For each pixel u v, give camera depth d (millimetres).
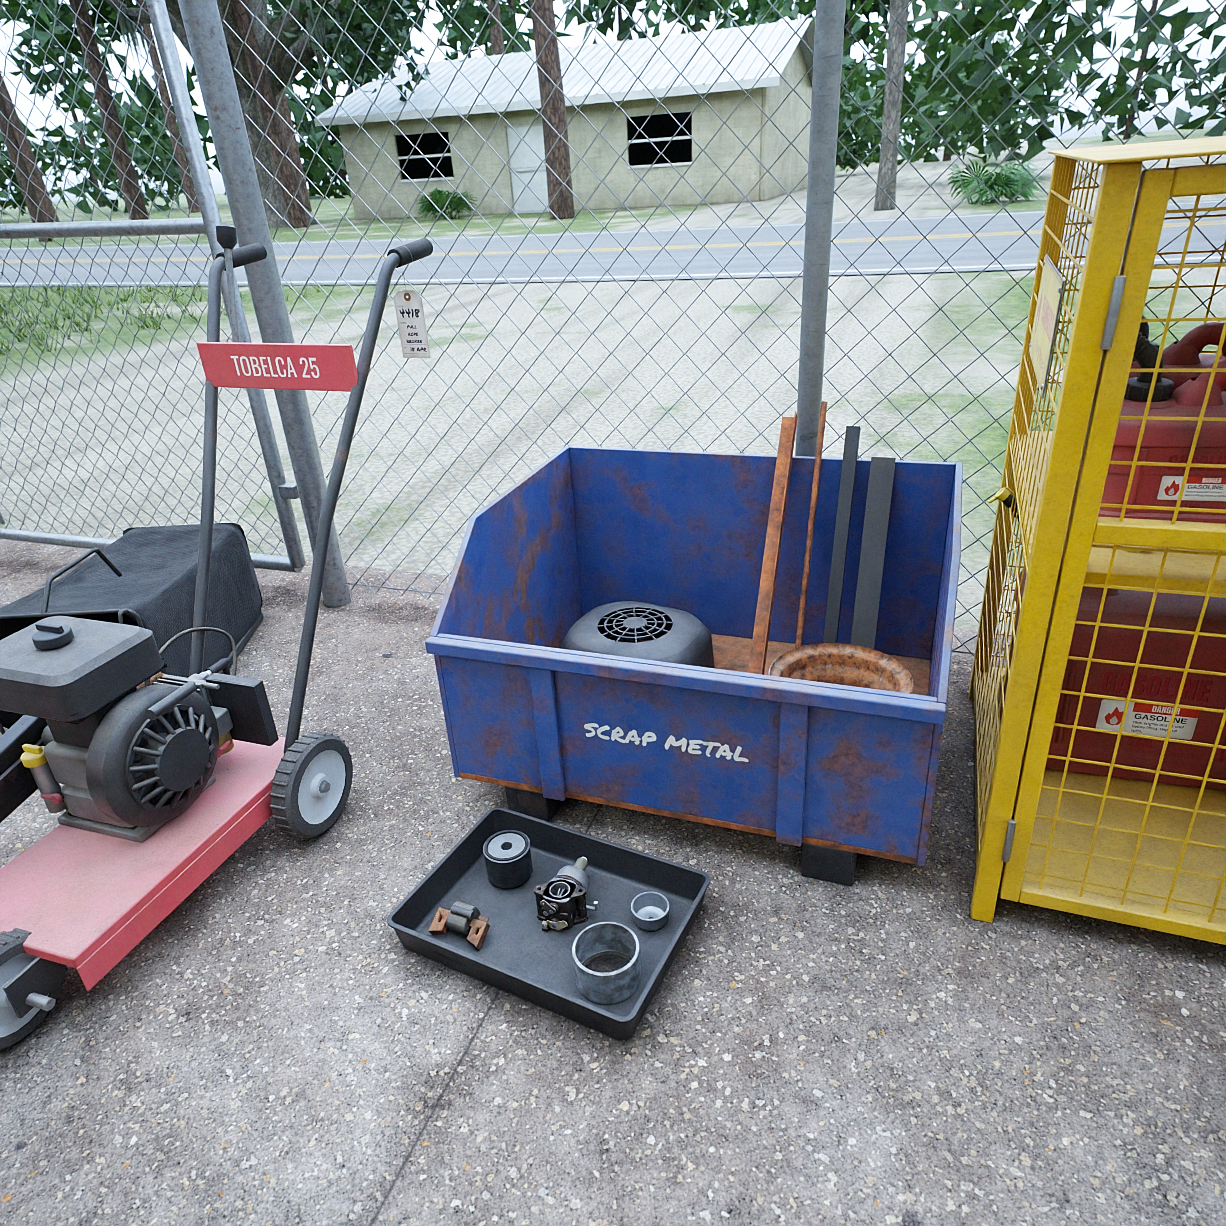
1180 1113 1043
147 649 1332
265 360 1579
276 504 2318
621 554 1951
